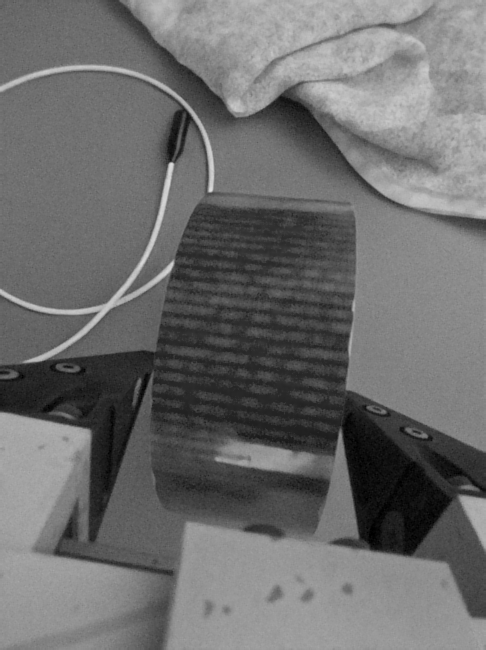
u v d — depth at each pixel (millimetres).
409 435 96
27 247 267
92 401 81
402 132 225
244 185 262
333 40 257
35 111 298
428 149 223
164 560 62
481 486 75
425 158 230
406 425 105
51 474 53
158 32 292
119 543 213
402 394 218
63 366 92
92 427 66
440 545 67
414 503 79
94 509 76
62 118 293
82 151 283
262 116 275
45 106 298
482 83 243
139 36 307
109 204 269
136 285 251
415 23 276
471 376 216
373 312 231
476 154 220
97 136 285
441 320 226
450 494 69
